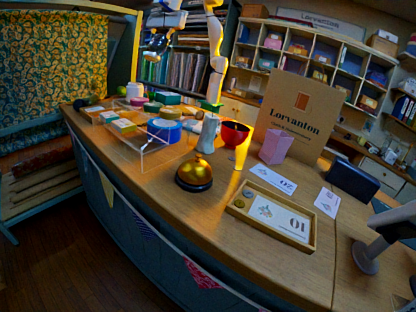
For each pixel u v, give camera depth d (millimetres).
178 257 417
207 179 334
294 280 190
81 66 776
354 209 359
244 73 2011
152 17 550
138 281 809
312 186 431
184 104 975
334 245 249
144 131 543
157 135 471
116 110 653
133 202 458
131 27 882
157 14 531
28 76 536
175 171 383
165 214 291
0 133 465
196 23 1821
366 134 1341
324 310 147
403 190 920
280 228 276
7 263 522
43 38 509
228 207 295
